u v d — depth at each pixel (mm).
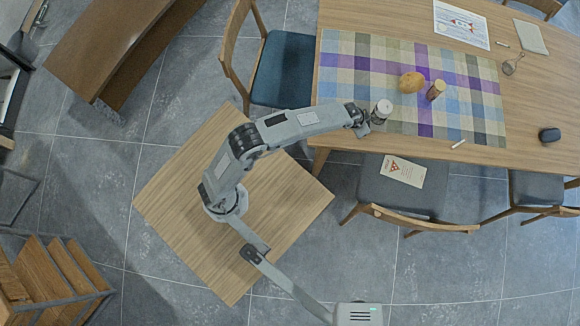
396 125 1208
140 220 1869
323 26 1315
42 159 1967
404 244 1827
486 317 1694
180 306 1748
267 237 1231
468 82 1254
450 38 1309
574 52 1323
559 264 1748
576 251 1762
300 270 1801
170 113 2031
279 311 1745
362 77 1255
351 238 1841
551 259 1762
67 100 2075
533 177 1446
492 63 1281
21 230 1296
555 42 1332
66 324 1460
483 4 1370
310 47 1619
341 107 921
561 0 2096
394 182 1452
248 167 819
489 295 1729
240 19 1376
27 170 1948
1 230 1131
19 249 1803
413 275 1782
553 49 1319
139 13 1718
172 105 2044
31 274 1320
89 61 1647
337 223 1863
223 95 2055
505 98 1240
